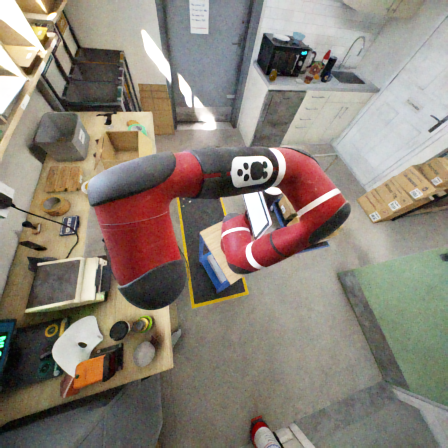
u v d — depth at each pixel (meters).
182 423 1.217
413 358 1.275
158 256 0.202
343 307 1.754
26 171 0.924
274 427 1.270
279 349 1.507
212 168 0.227
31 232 0.817
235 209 2.147
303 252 1.838
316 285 1.825
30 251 0.794
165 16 1.770
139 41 1.783
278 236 0.479
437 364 1.148
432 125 1.876
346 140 2.827
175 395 1.280
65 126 1.105
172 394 1.280
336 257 2.019
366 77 2.417
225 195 0.282
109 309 0.729
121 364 0.644
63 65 1.427
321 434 1.283
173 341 1.001
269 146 2.720
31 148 0.979
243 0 1.793
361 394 1.430
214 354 1.428
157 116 2.402
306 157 0.383
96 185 0.168
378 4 1.728
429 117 1.889
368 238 2.214
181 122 2.811
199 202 2.117
